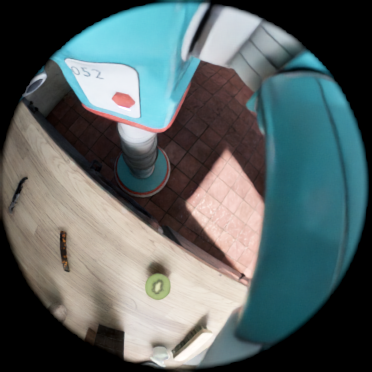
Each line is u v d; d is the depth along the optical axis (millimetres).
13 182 249
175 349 305
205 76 1409
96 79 135
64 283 267
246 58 87
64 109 1087
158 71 105
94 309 278
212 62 105
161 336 307
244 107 1477
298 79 50
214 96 1408
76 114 1116
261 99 69
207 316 340
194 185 1303
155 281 295
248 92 1511
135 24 52
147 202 1218
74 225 291
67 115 1094
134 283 310
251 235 1393
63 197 289
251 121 1479
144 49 74
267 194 54
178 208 1264
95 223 303
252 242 1393
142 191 1066
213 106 1394
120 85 142
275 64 73
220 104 1412
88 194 304
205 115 1368
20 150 258
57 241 276
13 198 236
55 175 286
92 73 123
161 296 278
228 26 61
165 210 1242
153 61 88
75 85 155
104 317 281
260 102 73
